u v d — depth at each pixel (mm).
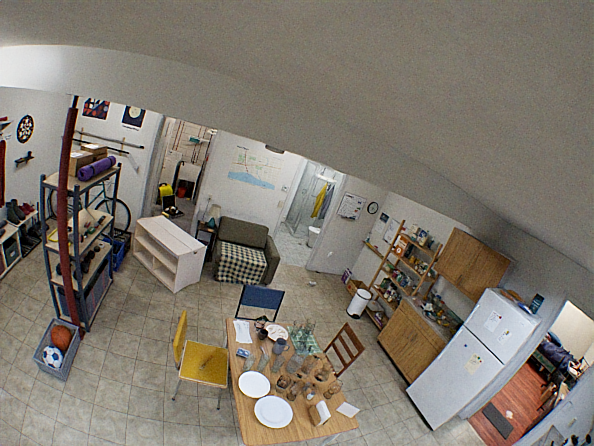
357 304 3710
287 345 1677
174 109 1075
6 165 1417
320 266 4921
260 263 3571
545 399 1782
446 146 812
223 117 1163
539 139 304
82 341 1501
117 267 2646
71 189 1237
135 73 938
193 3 350
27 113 1567
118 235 3256
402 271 3891
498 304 1683
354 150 1425
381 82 525
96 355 1475
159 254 2927
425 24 228
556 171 351
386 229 4537
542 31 98
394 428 1772
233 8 359
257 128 1232
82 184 1376
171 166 5401
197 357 1621
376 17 266
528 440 818
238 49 626
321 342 2955
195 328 2432
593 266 785
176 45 691
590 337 2071
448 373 1891
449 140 716
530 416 1576
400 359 2694
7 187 1516
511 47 161
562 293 1368
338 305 3970
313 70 636
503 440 1305
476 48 213
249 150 3721
